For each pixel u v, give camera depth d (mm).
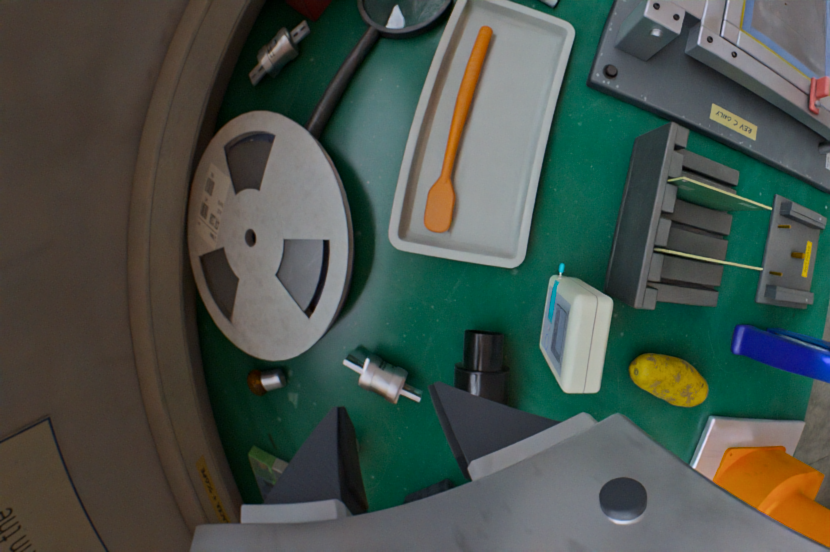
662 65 334
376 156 207
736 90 388
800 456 1663
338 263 163
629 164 326
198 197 83
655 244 264
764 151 409
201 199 86
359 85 197
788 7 394
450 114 238
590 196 306
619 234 305
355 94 195
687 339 358
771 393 431
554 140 289
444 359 228
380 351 199
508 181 264
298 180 147
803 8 413
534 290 275
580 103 303
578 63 302
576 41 301
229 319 102
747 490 324
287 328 134
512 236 263
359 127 198
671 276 327
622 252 290
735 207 332
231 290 104
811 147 463
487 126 255
